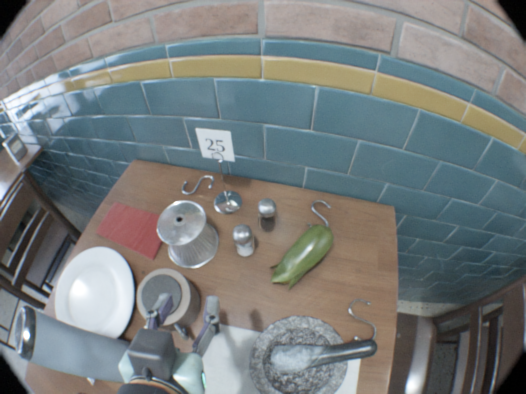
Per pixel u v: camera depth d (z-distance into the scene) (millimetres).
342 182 543
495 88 240
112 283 420
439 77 284
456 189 438
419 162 427
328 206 542
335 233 502
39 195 607
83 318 361
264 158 557
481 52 212
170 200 576
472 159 364
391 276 427
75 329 221
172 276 385
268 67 378
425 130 369
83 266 436
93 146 714
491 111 272
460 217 497
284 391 261
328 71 353
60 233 842
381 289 412
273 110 447
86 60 430
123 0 300
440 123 345
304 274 446
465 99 287
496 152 322
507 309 286
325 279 437
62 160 891
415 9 219
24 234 583
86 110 573
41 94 555
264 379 264
